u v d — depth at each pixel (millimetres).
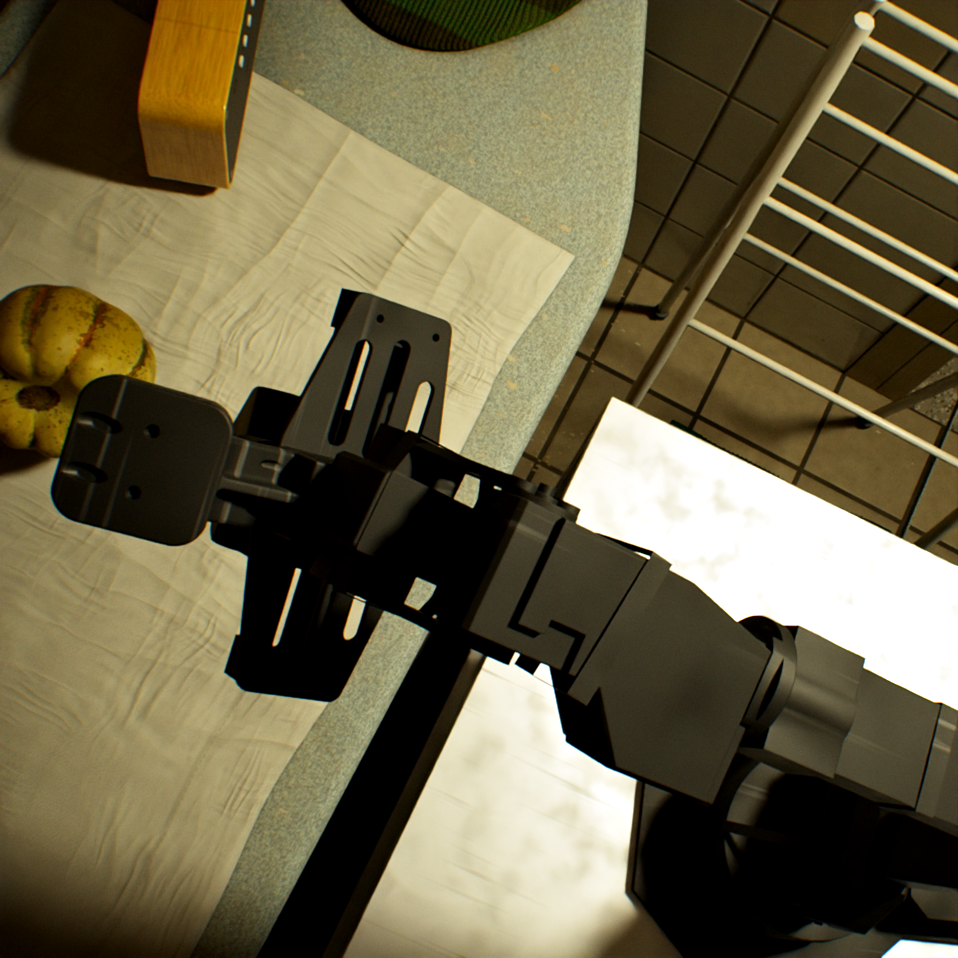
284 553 532
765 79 1440
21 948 785
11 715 811
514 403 917
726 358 1913
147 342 827
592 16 993
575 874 992
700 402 1890
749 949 997
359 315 532
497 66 969
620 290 1903
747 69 1438
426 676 1733
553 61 979
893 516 1911
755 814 945
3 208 875
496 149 955
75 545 839
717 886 966
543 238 946
